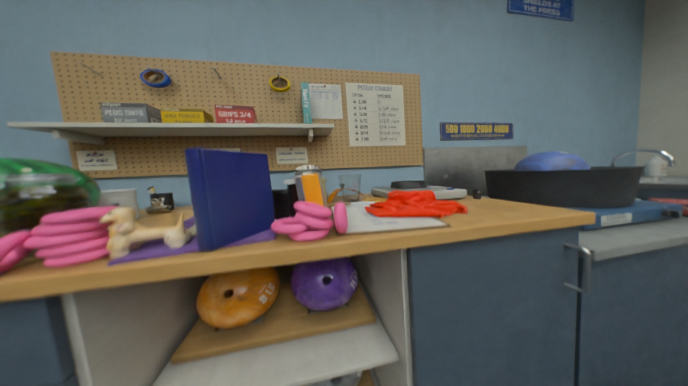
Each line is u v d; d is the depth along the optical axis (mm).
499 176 789
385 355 437
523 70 1122
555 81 1175
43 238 257
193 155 280
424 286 378
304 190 394
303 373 406
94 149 734
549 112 1183
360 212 522
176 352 446
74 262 267
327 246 311
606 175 590
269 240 336
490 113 1098
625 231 545
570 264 455
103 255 288
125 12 738
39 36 694
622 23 1250
